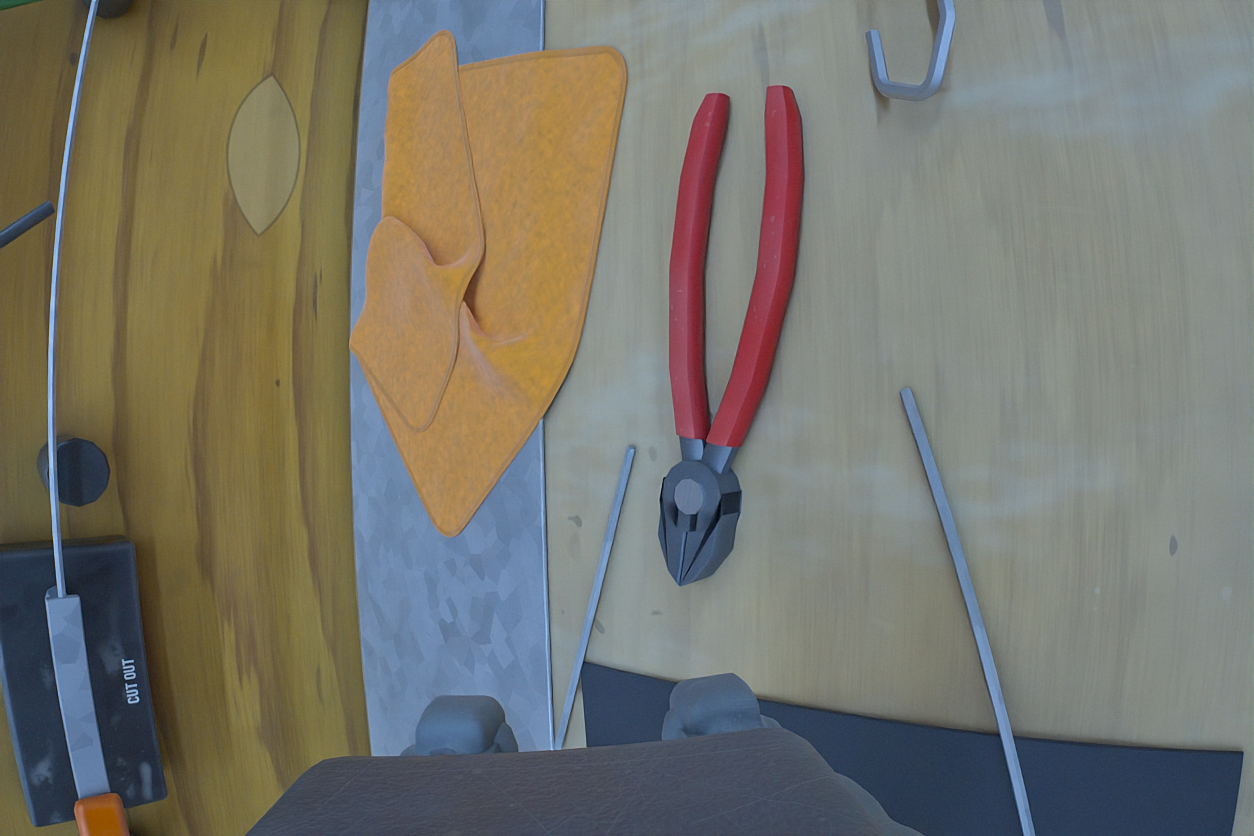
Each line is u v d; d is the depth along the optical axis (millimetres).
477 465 348
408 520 394
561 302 312
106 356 339
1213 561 152
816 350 234
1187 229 158
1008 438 191
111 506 337
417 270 359
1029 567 186
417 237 369
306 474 431
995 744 186
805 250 236
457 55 372
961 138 200
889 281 217
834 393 229
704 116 250
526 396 320
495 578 340
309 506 431
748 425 245
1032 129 185
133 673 312
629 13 291
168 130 364
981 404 197
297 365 429
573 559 308
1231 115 148
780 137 230
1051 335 183
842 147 227
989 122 194
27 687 269
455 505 360
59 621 252
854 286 225
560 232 313
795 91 238
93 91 328
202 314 383
